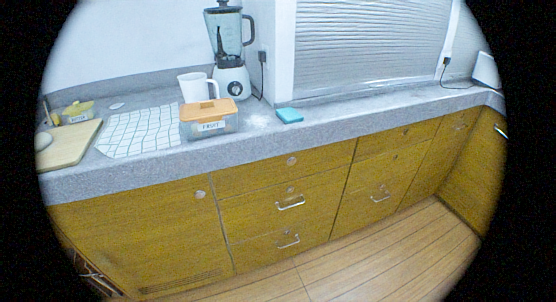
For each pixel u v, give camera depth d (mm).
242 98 846
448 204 1426
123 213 594
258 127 682
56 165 497
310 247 1159
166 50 944
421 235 1267
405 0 722
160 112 785
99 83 903
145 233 669
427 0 752
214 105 638
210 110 619
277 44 654
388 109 730
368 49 789
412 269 1087
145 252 721
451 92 962
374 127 754
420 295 954
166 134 651
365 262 1152
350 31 723
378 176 989
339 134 708
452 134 1067
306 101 807
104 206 557
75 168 468
